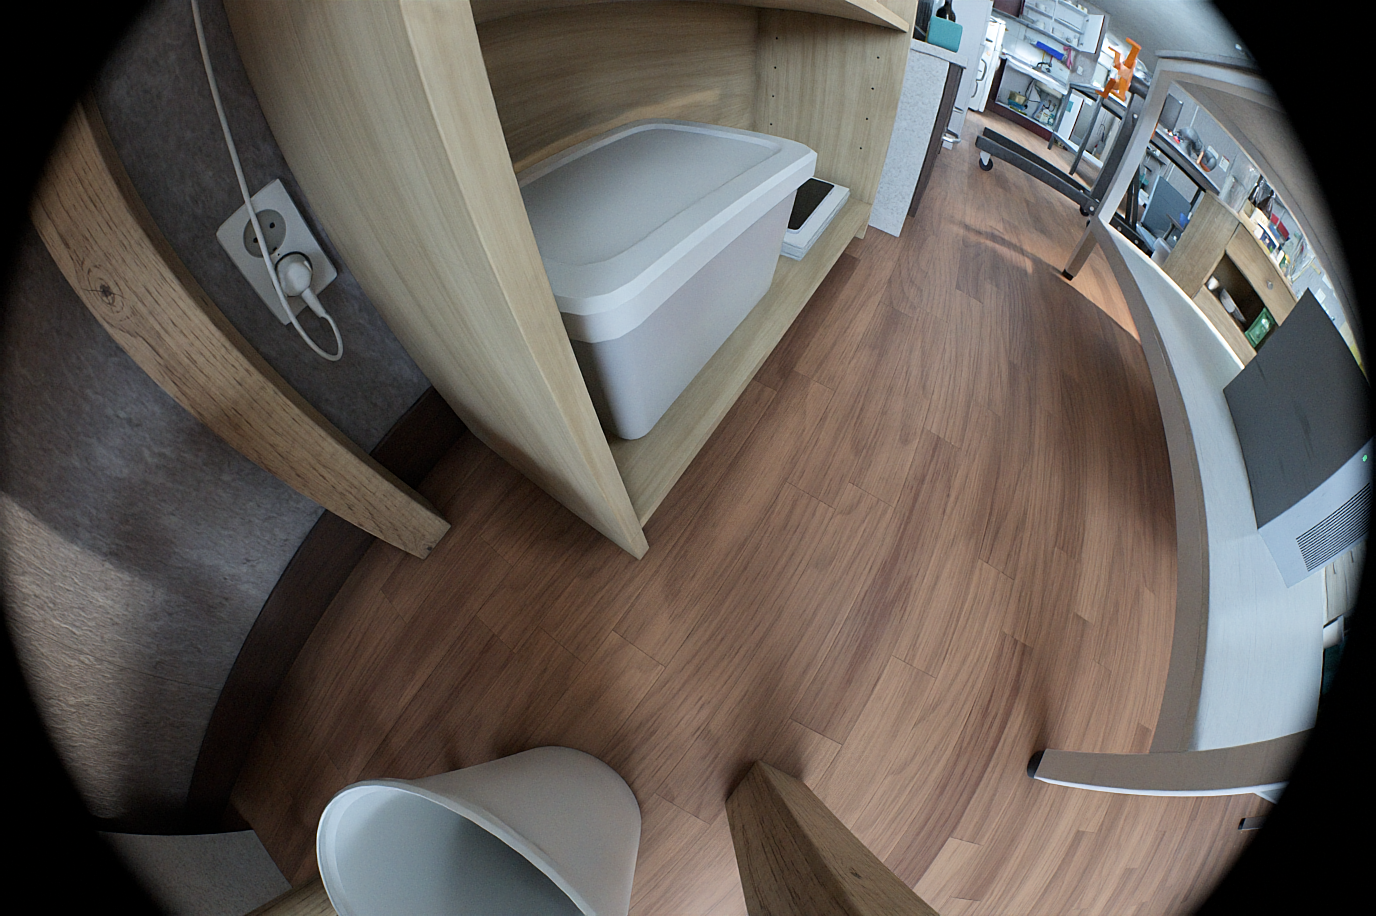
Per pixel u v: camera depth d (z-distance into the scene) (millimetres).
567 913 168
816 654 357
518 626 383
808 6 271
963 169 1069
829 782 287
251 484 248
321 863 76
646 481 367
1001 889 152
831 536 420
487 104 68
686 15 335
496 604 395
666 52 365
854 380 526
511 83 257
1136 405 488
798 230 524
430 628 378
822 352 554
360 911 68
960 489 435
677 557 418
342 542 380
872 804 266
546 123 321
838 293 622
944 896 175
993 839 203
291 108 83
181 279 93
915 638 353
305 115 83
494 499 459
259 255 176
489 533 437
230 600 237
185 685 157
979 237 765
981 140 1002
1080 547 372
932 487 440
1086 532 381
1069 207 1076
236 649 245
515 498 459
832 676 344
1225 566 116
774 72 515
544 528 439
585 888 110
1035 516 405
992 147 994
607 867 144
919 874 204
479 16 145
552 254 237
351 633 367
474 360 198
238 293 175
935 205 842
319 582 358
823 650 359
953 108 856
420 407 421
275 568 297
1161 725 101
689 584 403
